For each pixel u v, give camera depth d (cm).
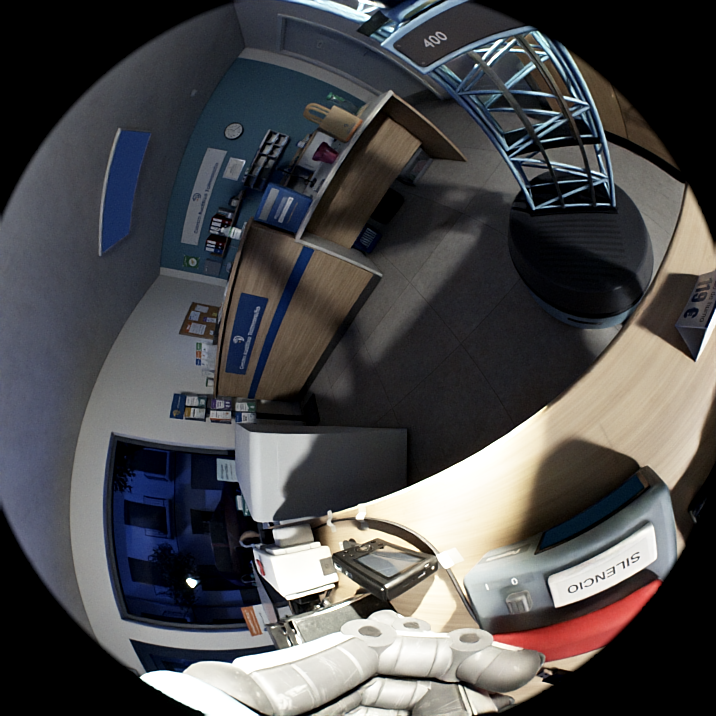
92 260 82.1
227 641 48.2
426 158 122.4
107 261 107.4
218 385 200.8
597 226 27.2
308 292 155.5
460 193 104.7
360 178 125.8
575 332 54.7
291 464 78.4
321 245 138.7
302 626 10.1
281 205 106.8
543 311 67.2
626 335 5.6
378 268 171.4
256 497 68.1
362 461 97.2
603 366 7.1
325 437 89.6
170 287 268.6
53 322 49.0
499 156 75.4
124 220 105.7
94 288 98.6
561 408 9.3
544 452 9.6
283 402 259.8
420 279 131.1
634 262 18.8
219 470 145.3
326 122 72.0
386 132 98.0
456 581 10.8
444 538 13.7
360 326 181.3
